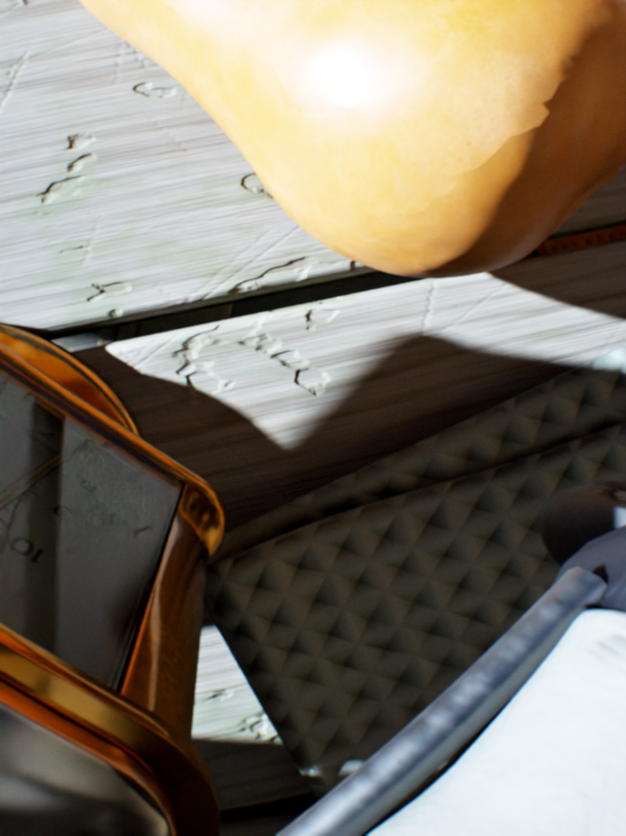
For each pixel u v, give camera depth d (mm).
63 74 145
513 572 135
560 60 84
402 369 147
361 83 88
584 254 152
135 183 145
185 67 117
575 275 151
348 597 130
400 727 131
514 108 84
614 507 62
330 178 98
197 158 146
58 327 142
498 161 88
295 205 109
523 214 96
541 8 84
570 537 64
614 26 89
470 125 85
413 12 85
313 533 129
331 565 130
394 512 133
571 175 95
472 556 134
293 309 147
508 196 92
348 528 131
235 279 145
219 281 145
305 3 94
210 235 145
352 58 89
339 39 90
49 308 142
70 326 143
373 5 88
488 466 138
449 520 134
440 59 83
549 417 140
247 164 147
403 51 85
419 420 147
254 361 144
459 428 138
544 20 84
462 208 93
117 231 144
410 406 147
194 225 145
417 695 132
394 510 133
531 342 150
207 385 143
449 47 83
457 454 138
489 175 89
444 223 96
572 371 141
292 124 98
